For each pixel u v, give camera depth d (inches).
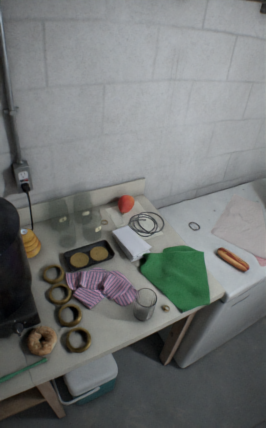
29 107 32.24
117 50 33.03
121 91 37.19
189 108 45.15
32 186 37.49
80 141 39.11
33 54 28.49
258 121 56.60
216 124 50.82
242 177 67.44
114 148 42.93
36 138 35.35
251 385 57.92
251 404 54.64
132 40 33.05
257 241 46.85
